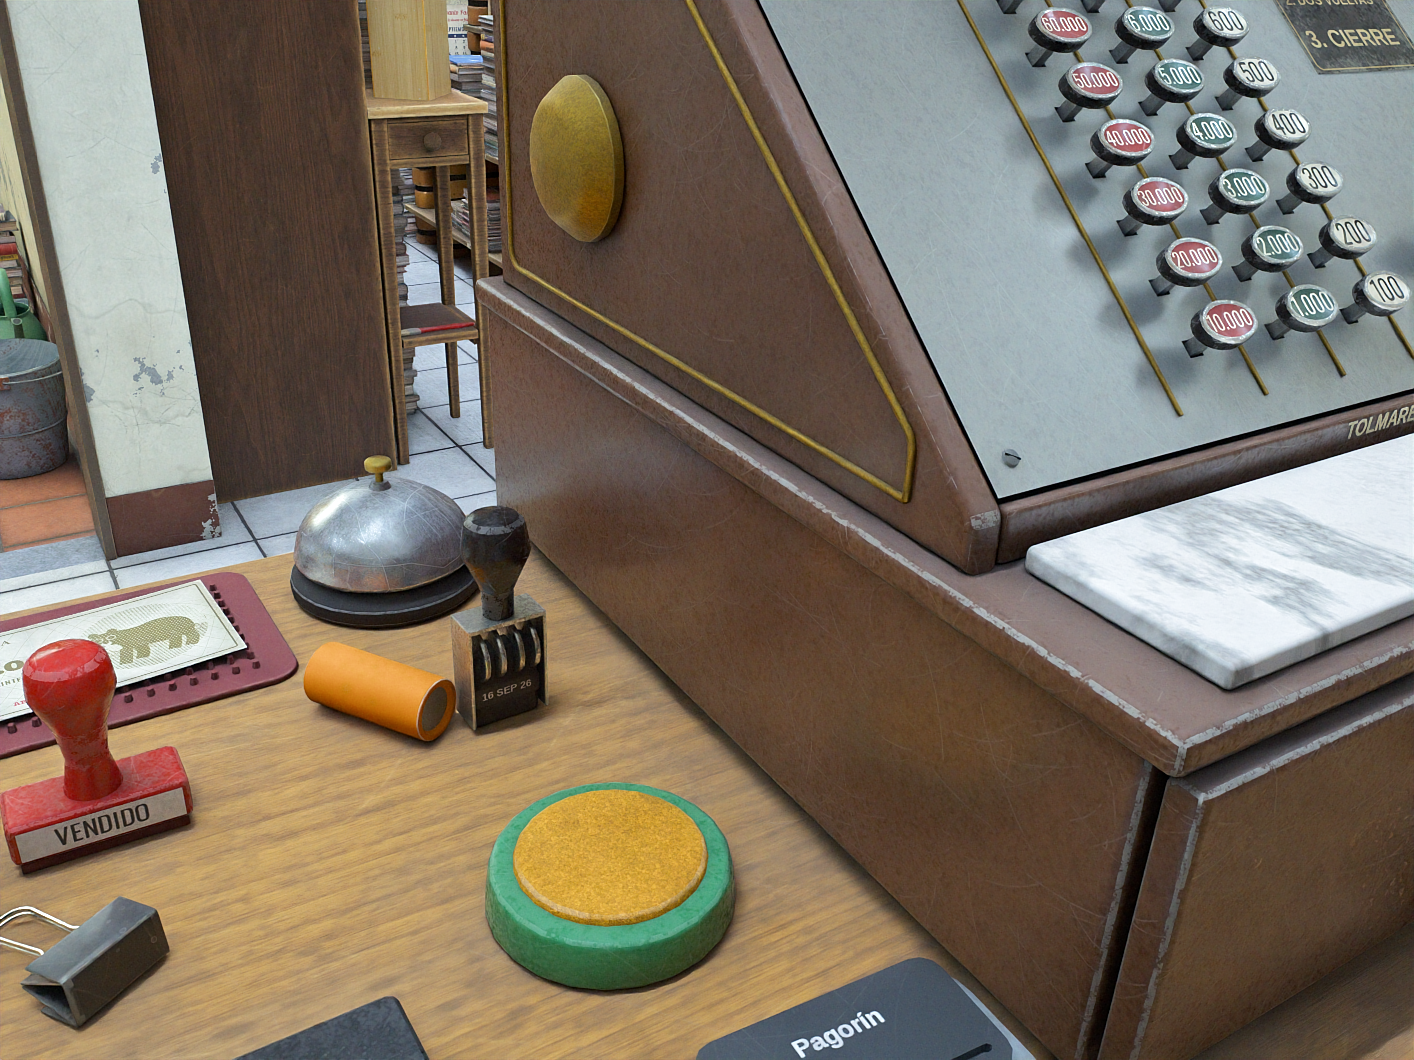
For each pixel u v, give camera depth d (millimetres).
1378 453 414
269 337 2705
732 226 407
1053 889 334
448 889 415
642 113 441
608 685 526
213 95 2456
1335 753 312
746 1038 296
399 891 414
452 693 490
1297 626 311
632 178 457
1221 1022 344
